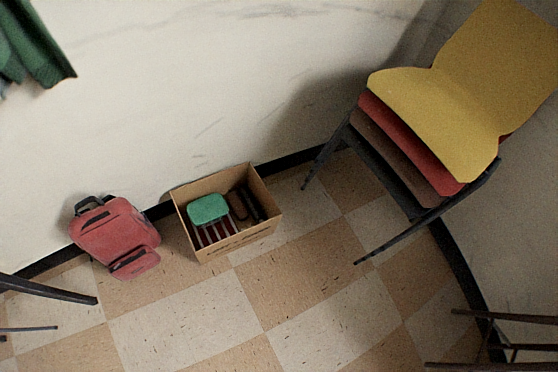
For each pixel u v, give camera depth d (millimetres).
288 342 892
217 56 505
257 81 629
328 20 489
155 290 967
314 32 520
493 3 284
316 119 921
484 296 816
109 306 936
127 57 412
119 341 882
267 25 464
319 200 1132
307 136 1015
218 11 394
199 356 871
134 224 769
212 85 584
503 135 456
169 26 388
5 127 381
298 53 577
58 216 740
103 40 352
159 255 949
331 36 546
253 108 729
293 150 1079
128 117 557
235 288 975
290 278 991
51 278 972
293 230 1072
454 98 513
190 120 668
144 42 398
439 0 445
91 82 421
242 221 1082
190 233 1059
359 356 861
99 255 771
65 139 510
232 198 1083
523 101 351
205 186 995
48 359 829
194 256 1025
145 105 550
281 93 711
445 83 530
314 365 855
